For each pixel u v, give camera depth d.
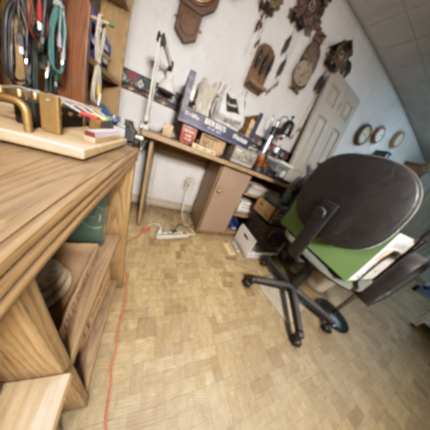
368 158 0.487
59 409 0.167
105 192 0.198
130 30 0.759
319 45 1.047
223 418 0.421
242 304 0.822
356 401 0.575
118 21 0.703
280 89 1.183
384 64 1.287
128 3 0.651
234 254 1.209
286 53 1.048
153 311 0.623
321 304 1.031
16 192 0.100
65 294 0.291
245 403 0.470
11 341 0.124
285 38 0.992
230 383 0.505
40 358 0.154
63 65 0.347
